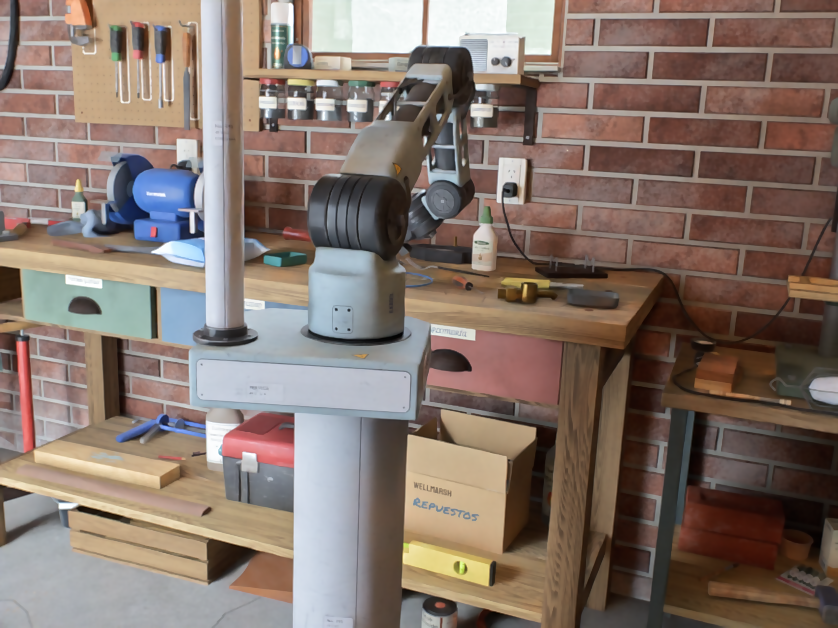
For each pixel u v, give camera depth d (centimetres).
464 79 142.1
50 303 205.0
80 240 216.6
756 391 167.0
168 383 269.0
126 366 273.9
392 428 118.9
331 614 122.7
